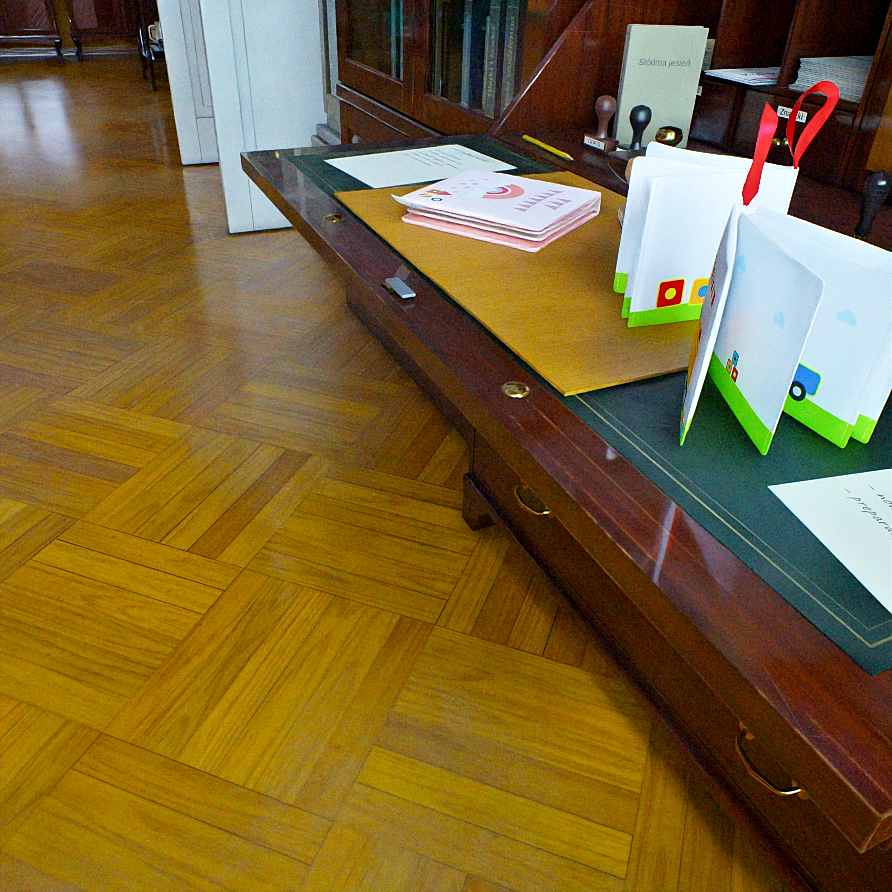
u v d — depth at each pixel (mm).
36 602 1375
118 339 2249
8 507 1594
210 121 3815
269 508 1617
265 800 1077
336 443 1829
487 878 997
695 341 470
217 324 2353
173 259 2796
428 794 1092
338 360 2181
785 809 894
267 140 2912
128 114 4868
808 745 301
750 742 925
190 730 1167
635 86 1090
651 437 479
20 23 6246
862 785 286
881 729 306
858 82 944
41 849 1011
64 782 1090
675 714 1060
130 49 7100
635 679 1129
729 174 554
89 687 1226
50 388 2002
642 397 520
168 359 2155
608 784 1113
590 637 1207
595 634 1200
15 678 1237
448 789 1099
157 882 981
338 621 1359
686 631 357
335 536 1549
